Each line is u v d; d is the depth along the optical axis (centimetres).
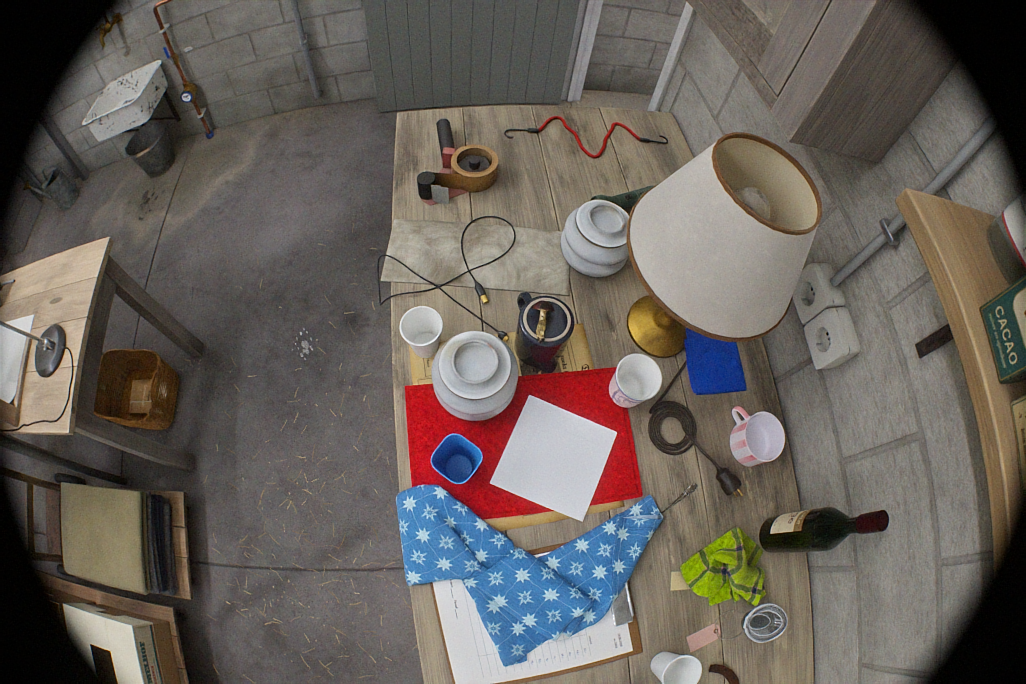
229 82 188.6
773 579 71.8
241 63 180.1
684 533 74.7
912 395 50.6
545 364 82.0
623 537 71.7
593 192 100.4
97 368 96.4
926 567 43.3
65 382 81.5
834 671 58.5
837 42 34.6
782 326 83.8
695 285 55.9
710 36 87.8
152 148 179.9
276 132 214.0
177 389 157.8
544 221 96.1
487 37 187.0
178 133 206.8
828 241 67.1
